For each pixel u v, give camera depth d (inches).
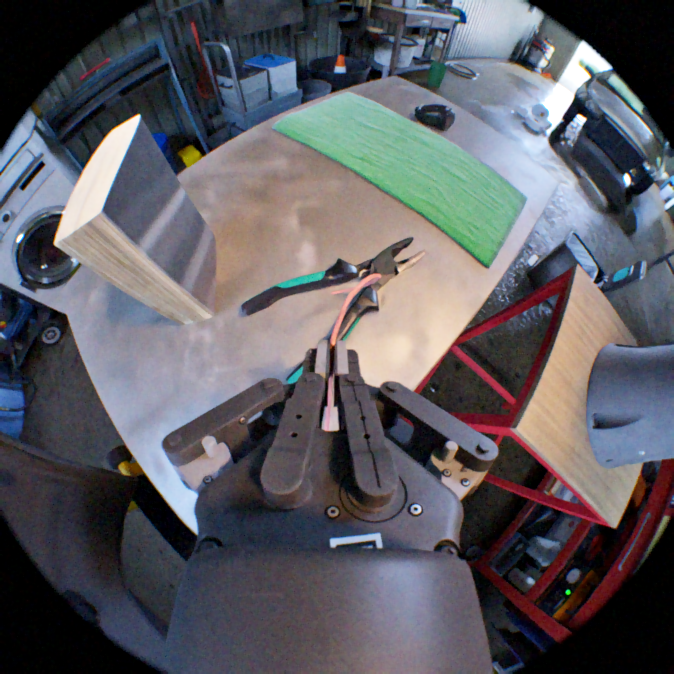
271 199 11.91
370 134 13.30
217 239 11.25
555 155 66.92
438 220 11.78
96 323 9.97
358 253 11.27
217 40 32.90
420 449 3.99
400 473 3.00
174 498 8.32
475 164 13.17
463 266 11.39
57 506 6.80
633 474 10.53
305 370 5.35
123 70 19.91
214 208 11.72
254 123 45.16
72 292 10.33
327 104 14.15
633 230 62.14
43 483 5.90
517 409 12.80
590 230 57.05
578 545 18.09
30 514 4.72
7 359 32.68
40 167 17.44
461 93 72.52
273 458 2.80
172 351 9.87
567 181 62.67
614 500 10.10
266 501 2.55
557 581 16.35
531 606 14.50
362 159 12.58
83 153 32.30
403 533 2.26
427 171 12.63
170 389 9.47
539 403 12.02
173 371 9.66
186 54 30.33
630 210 66.63
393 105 14.89
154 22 18.34
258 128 13.56
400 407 4.16
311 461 3.17
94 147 33.71
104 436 37.66
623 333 13.55
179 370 9.69
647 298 53.17
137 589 28.49
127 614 8.33
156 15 16.97
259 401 4.13
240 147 13.01
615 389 10.18
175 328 10.12
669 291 56.66
